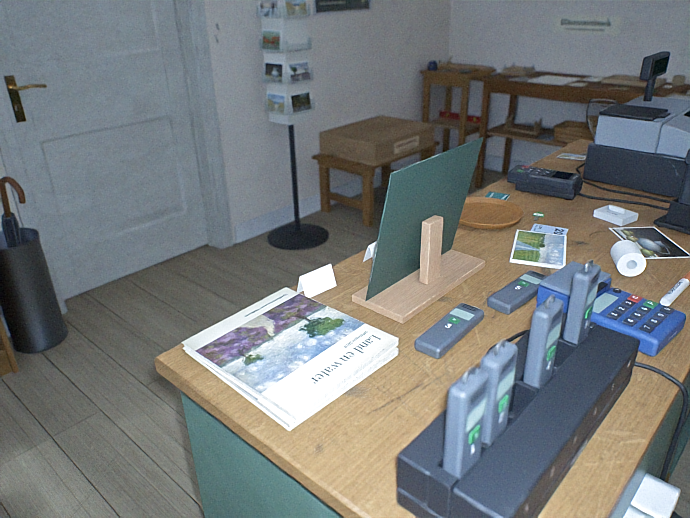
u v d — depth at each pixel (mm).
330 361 766
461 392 486
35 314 2330
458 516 515
